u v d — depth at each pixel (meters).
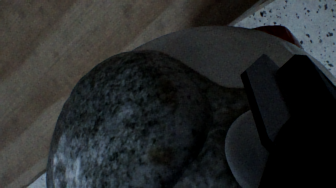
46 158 0.340
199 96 0.151
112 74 0.163
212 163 0.137
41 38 0.306
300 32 1.056
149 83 0.155
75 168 0.160
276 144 0.099
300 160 0.090
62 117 0.175
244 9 0.236
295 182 0.086
